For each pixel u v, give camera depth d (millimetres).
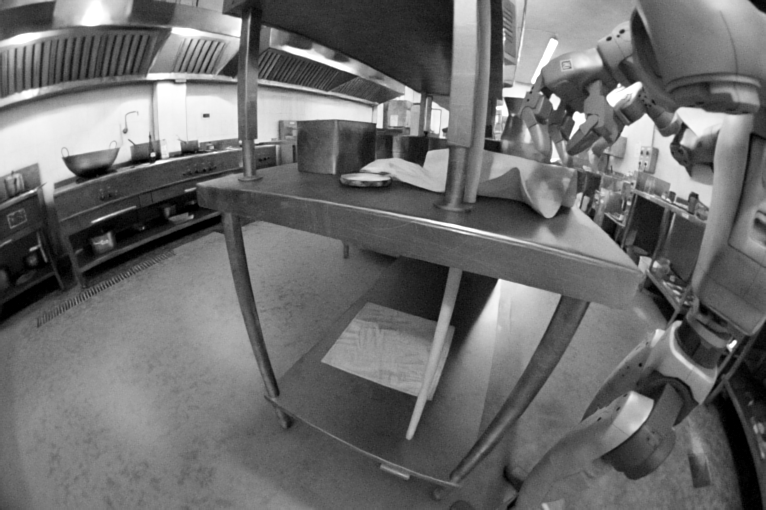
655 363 200
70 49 779
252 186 385
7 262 857
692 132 227
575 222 299
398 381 795
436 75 820
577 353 1111
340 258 2064
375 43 536
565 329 250
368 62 719
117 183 1474
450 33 424
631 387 299
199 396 851
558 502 268
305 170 505
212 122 2869
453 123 259
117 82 1484
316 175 478
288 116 4079
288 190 357
